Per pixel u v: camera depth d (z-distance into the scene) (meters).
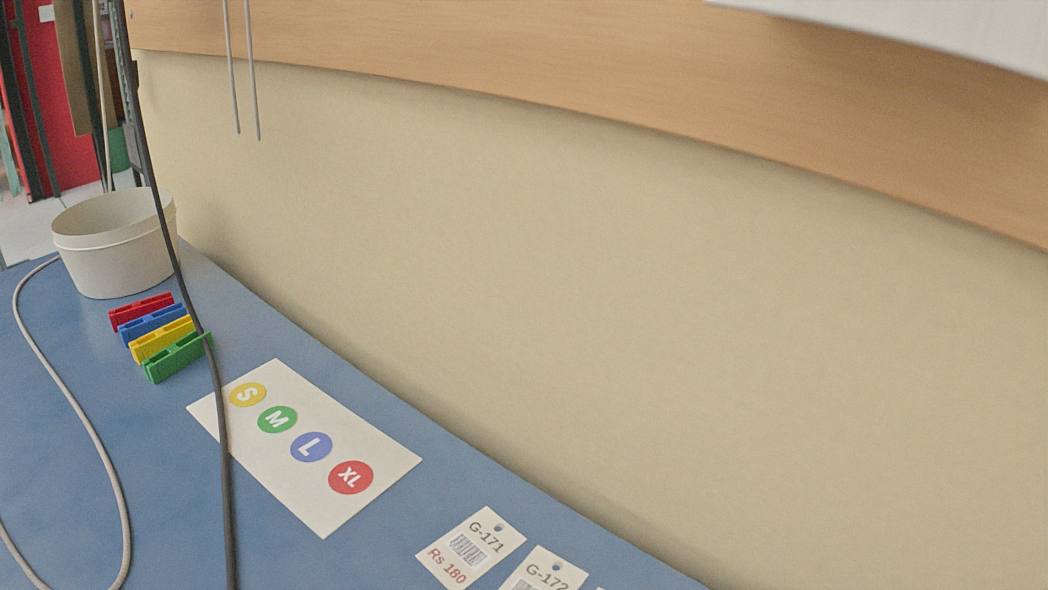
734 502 0.259
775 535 0.250
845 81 0.149
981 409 0.170
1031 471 0.162
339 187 0.367
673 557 0.301
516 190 0.271
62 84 2.487
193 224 0.596
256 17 0.328
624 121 0.202
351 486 0.289
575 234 0.259
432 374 0.379
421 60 0.252
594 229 0.251
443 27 0.236
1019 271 0.148
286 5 0.303
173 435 0.306
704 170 0.208
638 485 0.296
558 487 0.341
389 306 0.381
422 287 0.349
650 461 0.284
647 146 0.219
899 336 0.182
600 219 0.247
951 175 0.139
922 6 0.094
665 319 0.246
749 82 0.168
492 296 0.311
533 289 0.289
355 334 0.428
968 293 0.161
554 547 0.267
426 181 0.309
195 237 0.607
